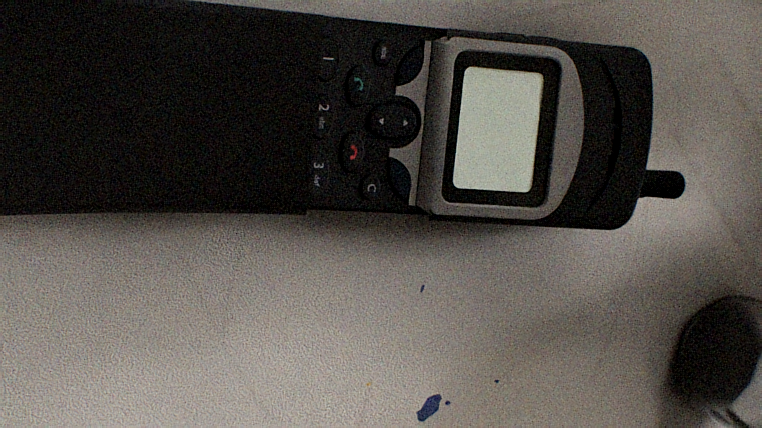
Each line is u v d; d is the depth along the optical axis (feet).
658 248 1.245
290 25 0.966
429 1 1.101
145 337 1.047
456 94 1.032
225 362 1.079
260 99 0.964
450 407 1.177
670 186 1.115
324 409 1.125
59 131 0.870
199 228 1.050
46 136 0.864
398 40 1.015
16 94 0.842
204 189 0.952
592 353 1.233
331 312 1.112
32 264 0.999
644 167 1.090
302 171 0.991
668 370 1.275
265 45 0.959
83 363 1.029
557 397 1.225
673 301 1.263
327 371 1.120
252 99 0.961
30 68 0.847
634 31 1.192
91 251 1.017
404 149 1.031
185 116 0.933
